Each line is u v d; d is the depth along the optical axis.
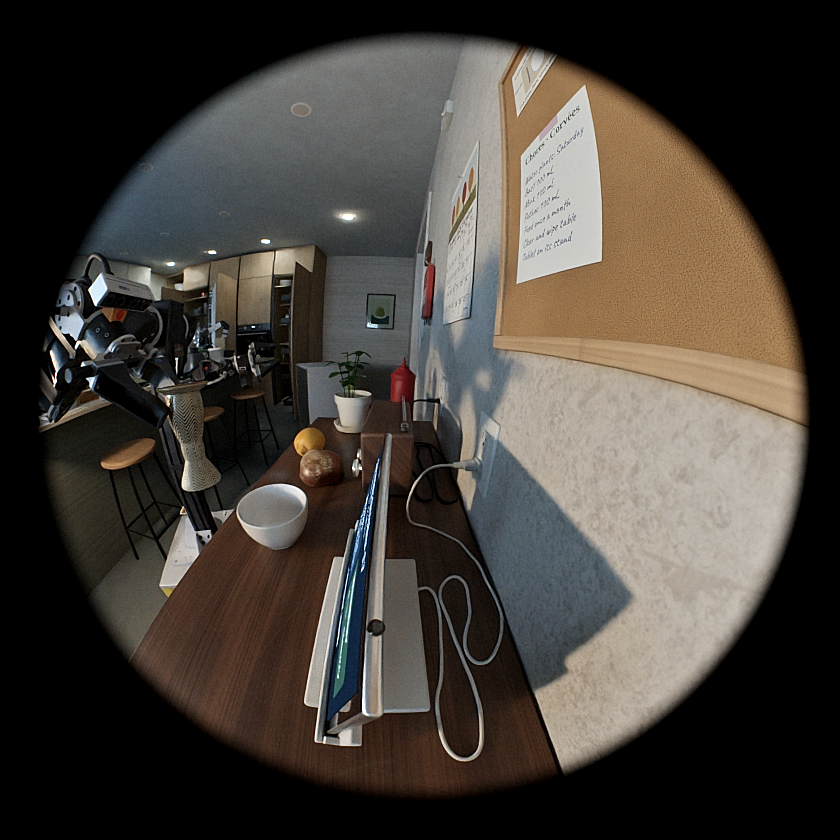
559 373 0.190
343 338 3.793
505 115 0.177
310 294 2.978
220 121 0.463
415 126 0.840
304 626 0.198
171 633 0.122
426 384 1.164
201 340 1.919
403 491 0.461
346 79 0.450
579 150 0.096
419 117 0.763
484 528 0.343
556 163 0.126
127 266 1.524
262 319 2.990
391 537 0.362
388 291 3.634
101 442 0.631
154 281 2.312
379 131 0.876
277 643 0.169
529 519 0.223
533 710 0.117
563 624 0.138
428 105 0.667
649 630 0.068
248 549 0.284
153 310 0.317
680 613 0.056
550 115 0.106
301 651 0.168
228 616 0.178
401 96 0.601
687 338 0.067
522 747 0.082
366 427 0.447
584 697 0.084
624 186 0.077
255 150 0.819
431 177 1.300
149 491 0.882
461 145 0.466
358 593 0.115
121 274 1.469
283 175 1.185
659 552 0.081
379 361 3.969
